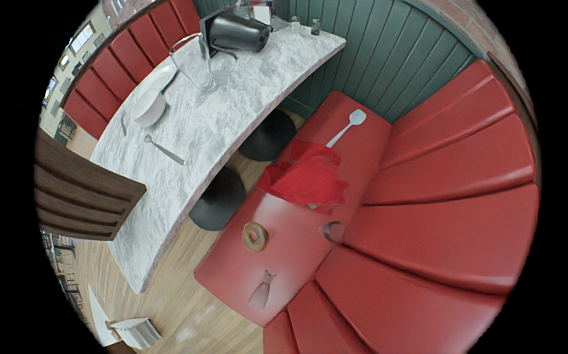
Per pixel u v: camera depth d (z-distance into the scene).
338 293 0.291
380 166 0.554
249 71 0.361
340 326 0.205
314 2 0.370
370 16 0.316
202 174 0.274
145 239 0.228
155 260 0.223
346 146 0.612
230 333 0.681
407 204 0.312
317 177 0.480
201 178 0.271
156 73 0.375
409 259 0.196
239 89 0.338
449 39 0.168
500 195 0.065
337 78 0.697
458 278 0.084
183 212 0.260
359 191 0.556
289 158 0.593
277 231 0.515
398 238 0.258
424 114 0.394
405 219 0.273
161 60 0.622
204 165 0.279
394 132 0.578
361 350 0.118
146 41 0.434
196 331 0.649
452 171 0.198
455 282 0.086
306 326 0.266
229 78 0.354
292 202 0.546
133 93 0.379
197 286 0.801
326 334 0.201
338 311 0.257
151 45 0.485
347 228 0.488
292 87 0.360
